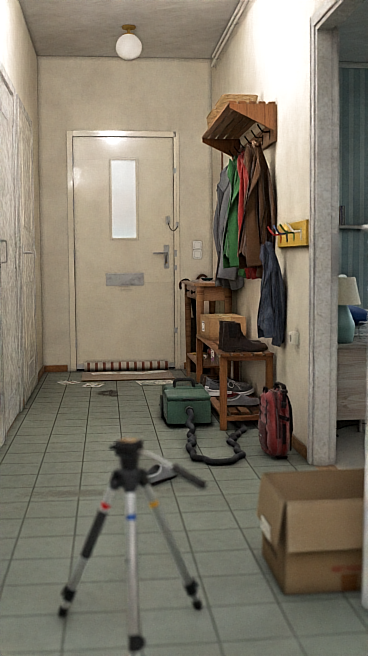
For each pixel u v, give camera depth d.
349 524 2.104
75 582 1.962
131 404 5.064
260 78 4.518
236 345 4.273
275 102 4.137
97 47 6.148
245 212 4.173
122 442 1.850
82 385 5.874
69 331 6.617
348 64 6.647
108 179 6.546
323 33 3.306
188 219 6.639
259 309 4.044
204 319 5.078
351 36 5.872
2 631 1.913
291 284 3.861
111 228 6.582
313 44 3.326
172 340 6.733
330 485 2.424
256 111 4.084
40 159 6.457
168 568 2.319
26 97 5.489
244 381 5.234
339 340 3.755
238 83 5.256
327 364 3.444
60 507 2.914
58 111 6.437
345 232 6.800
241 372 5.346
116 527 2.688
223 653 1.800
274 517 2.174
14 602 2.082
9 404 4.299
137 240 6.620
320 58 3.314
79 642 1.857
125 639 1.872
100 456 3.693
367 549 2.000
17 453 3.757
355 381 3.743
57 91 6.421
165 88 6.515
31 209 5.621
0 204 4.076
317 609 2.028
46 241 6.526
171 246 6.657
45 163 6.465
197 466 3.498
